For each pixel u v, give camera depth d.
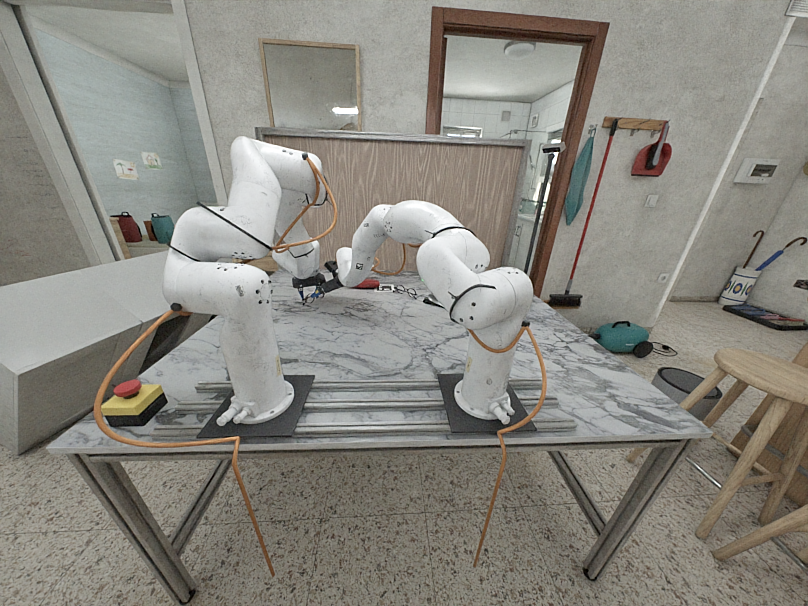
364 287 1.295
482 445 0.580
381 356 0.798
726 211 2.798
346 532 0.978
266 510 1.035
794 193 2.718
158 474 1.146
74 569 0.857
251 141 0.516
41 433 1.214
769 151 2.578
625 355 2.109
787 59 2.275
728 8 1.524
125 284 1.251
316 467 1.200
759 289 2.981
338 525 0.998
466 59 2.903
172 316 1.364
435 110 1.626
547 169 1.128
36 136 1.541
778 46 1.615
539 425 0.558
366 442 0.533
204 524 0.986
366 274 0.878
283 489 1.109
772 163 2.569
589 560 0.869
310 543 0.945
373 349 0.831
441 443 0.545
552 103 3.735
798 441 0.910
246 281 0.440
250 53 1.467
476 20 1.467
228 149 1.644
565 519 1.039
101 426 0.372
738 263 3.063
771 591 0.860
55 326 0.998
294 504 1.058
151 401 0.563
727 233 2.901
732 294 3.059
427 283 0.502
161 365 0.726
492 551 0.940
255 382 0.512
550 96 3.780
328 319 1.003
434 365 0.766
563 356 0.828
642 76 1.634
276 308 1.076
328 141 1.319
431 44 1.497
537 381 0.686
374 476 1.171
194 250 0.472
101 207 1.848
